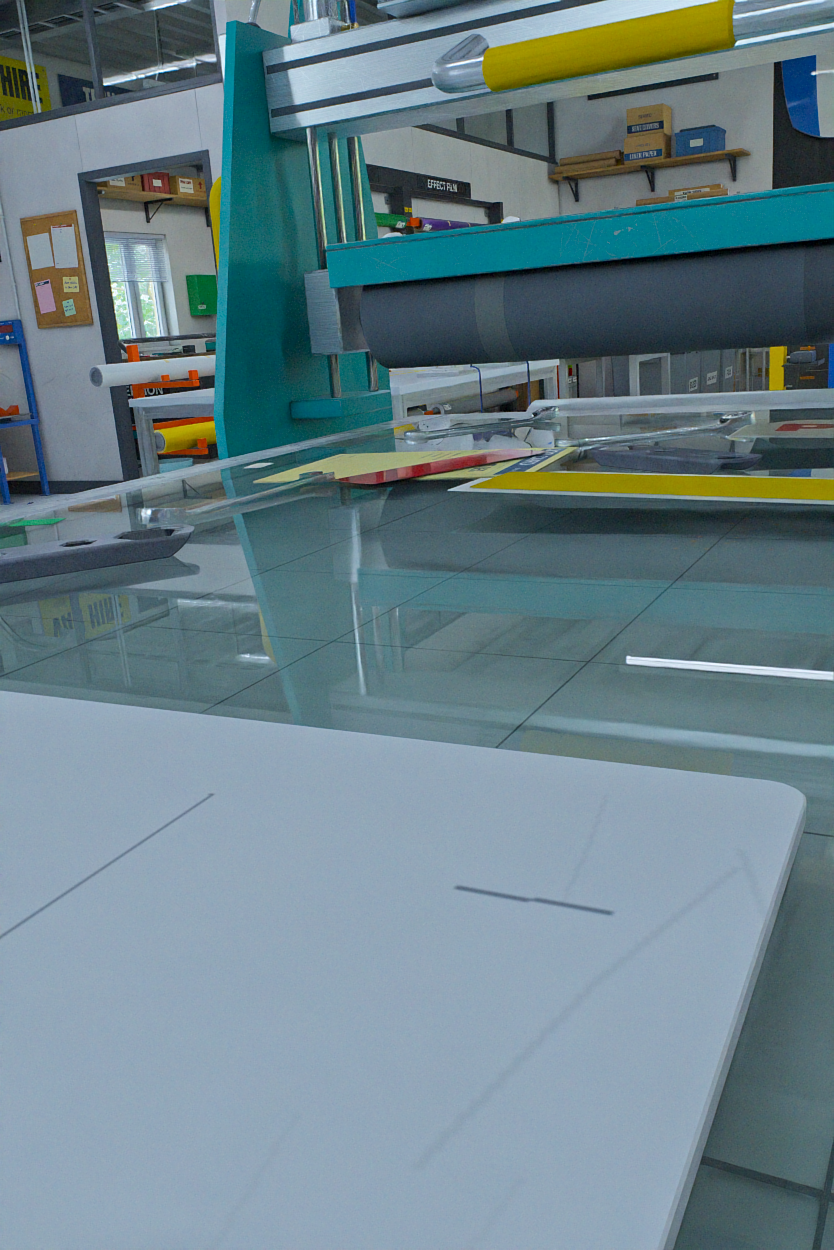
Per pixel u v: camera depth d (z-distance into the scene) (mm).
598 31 816
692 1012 151
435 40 978
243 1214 122
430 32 978
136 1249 118
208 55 10614
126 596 501
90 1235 121
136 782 246
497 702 324
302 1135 133
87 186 7058
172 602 482
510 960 166
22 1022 160
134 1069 148
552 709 314
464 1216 119
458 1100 137
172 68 10957
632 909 178
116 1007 162
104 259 7231
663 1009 152
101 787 244
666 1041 145
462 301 1020
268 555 569
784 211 860
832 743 275
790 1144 146
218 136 6485
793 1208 136
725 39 780
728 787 220
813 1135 147
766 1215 135
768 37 855
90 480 7745
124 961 174
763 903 177
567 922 175
